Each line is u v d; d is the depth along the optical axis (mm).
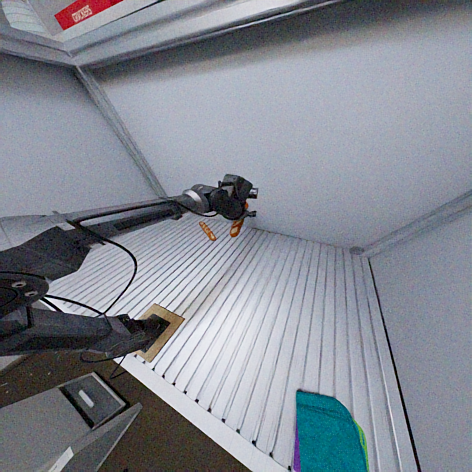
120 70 364
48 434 452
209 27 237
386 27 198
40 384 744
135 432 621
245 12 213
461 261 289
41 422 472
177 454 578
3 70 308
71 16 382
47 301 199
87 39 312
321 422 244
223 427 251
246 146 406
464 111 230
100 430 511
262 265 541
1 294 88
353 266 534
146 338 315
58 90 376
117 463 564
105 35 295
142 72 350
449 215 341
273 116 326
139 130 497
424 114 247
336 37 218
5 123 335
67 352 850
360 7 193
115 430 567
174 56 304
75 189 487
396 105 250
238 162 457
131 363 321
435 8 177
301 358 322
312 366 311
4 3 471
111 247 637
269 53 254
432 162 292
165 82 349
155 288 477
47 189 434
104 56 327
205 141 439
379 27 200
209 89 329
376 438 238
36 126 372
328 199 448
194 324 381
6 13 483
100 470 553
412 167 310
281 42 240
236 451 232
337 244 607
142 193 698
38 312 146
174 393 284
